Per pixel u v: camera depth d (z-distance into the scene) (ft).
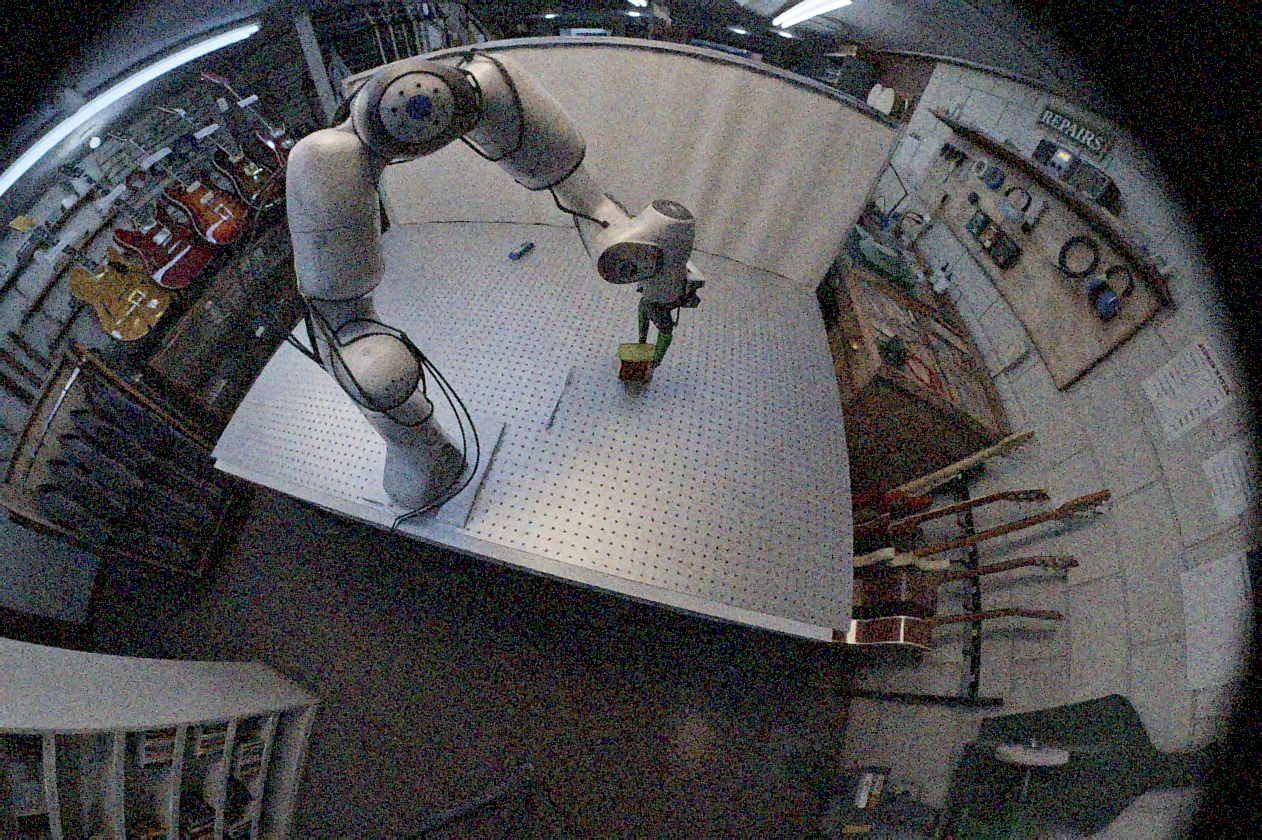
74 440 1.576
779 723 4.116
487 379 2.756
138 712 1.536
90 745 1.041
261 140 2.549
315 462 2.517
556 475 2.452
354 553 4.989
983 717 1.955
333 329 1.245
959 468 2.713
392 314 3.106
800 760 3.700
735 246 3.317
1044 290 1.361
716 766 3.985
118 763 1.113
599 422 2.603
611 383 2.733
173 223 2.163
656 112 2.103
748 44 8.028
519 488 2.420
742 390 2.732
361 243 0.932
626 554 2.261
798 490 2.418
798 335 3.021
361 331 1.230
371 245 0.977
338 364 1.226
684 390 2.717
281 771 3.588
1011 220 1.458
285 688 3.932
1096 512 1.064
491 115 0.729
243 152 2.498
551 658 4.513
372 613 4.688
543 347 2.886
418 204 3.554
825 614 2.104
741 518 2.343
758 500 2.389
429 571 4.903
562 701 4.324
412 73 0.441
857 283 3.079
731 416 2.635
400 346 1.291
